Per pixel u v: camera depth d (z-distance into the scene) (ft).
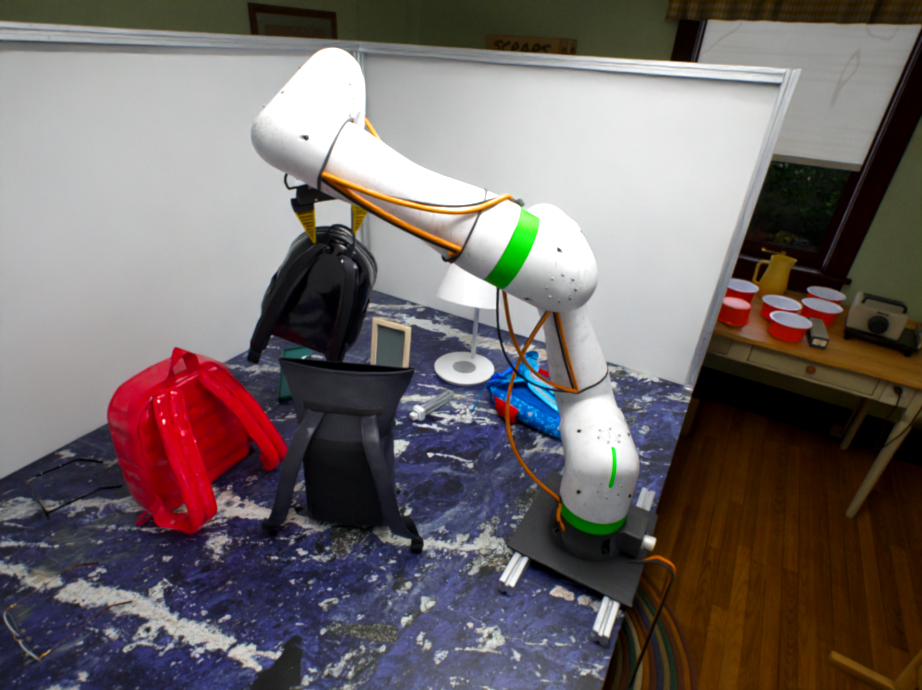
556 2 8.917
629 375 5.568
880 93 7.367
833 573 6.931
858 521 7.743
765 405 9.806
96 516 3.626
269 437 3.828
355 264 3.450
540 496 3.840
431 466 4.217
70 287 3.909
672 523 7.507
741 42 7.912
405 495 3.935
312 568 3.359
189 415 3.538
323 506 3.496
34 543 3.419
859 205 7.890
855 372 6.944
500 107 5.218
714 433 9.355
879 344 7.350
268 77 4.870
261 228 5.296
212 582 3.240
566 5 8.859
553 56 4.695
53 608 3.052
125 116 3.903
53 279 3.796
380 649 2.940
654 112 4.567
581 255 2.516
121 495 3.796
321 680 2.785
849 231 8.079
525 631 3.075
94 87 3.679
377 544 3.543
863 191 7.800
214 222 4.807
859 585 6.795
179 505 3.683
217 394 3.564
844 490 8.288
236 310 5.316
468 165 5.648
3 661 2.794
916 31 6.956
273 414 4.683
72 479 3.905
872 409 8.979
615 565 3.362
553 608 3.210
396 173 2.366
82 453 4.142
